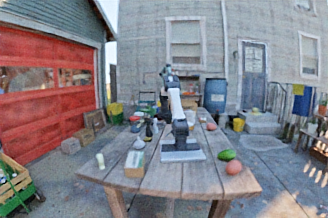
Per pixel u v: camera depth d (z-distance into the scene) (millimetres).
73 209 890
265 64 3089
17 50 1187
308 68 3136
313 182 903
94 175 448
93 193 1146
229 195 356
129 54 3639
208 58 3329
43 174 1259
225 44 3073
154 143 754
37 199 848
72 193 1085
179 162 560
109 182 422
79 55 2581
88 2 2353
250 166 1536
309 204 674
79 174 448
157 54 3525
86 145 2207
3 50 975
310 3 2245
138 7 3311
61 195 1018
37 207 772
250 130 2624
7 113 1131
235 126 2853
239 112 3294
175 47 3529
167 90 766
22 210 666
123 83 3844
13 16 908
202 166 521
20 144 1304
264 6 2684
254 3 2725
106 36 3403
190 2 3068
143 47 3544
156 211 996
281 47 2853
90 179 441
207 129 958
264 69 3123
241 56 3133
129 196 1168
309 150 1558
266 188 1085
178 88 752
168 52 3438
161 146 661
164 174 480
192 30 3346
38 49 1551
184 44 3471
